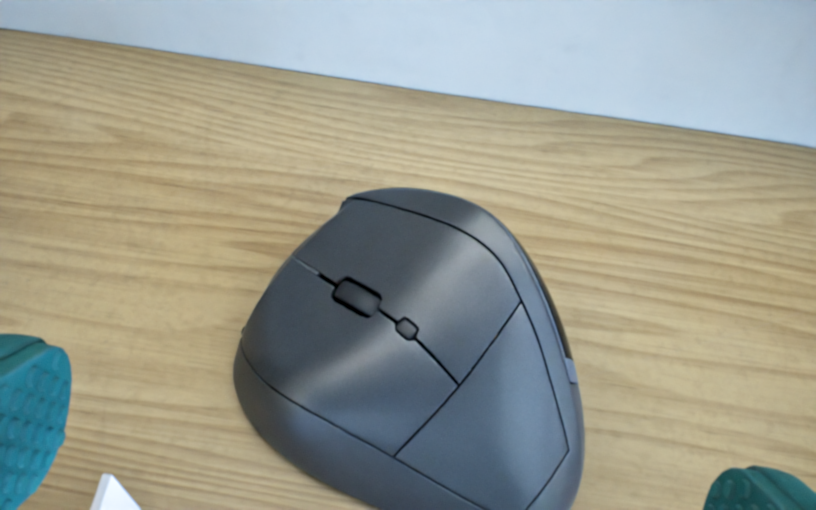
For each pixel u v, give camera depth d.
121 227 0.264
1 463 0.104
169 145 0.285
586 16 0.272
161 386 0.232
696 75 0.286
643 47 0.279
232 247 0.262
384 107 0.304
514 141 0.298
